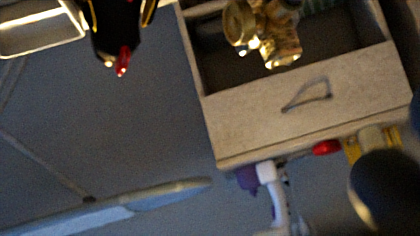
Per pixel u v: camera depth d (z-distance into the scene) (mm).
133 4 408
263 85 1928
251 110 1918
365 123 1866
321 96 1900
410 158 97
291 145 1880
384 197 93
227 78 2331
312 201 2218
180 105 2346
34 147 2383
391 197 92
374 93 1882
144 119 2352
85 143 2362
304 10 2153
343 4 2333
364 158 98
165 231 2261
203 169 2288
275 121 1902
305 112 1896
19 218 2336
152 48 2403
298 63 2310
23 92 2432
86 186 2329
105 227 2290
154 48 2402
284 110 1898
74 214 1792
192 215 2260
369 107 1876
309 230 2153
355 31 2307
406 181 92
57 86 2420
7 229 1805
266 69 2320
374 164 96
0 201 2358
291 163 2254
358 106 1880
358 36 2293
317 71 1916
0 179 2375
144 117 2354
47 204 2333
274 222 1988
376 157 96
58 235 2091
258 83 1932
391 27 2234
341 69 1909
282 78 1925
